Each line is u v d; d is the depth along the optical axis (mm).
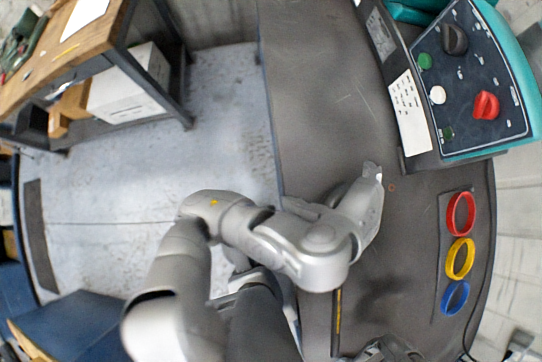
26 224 1092
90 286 1088
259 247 192
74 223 1147
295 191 369
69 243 1122
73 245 1123
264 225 198
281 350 168
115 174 1207
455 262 347
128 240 1157
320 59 403
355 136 385
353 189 226
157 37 1078
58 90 435
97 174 1202
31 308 782
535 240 205
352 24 421
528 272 201
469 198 352
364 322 339
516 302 206
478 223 369
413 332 333
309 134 382
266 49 403
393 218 367
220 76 1303
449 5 148
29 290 880
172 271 158
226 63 1317
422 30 294
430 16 254
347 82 398
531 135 89
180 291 134
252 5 989
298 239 179
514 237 297
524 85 88
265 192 1222
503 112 126
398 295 347
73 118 999
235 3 955
